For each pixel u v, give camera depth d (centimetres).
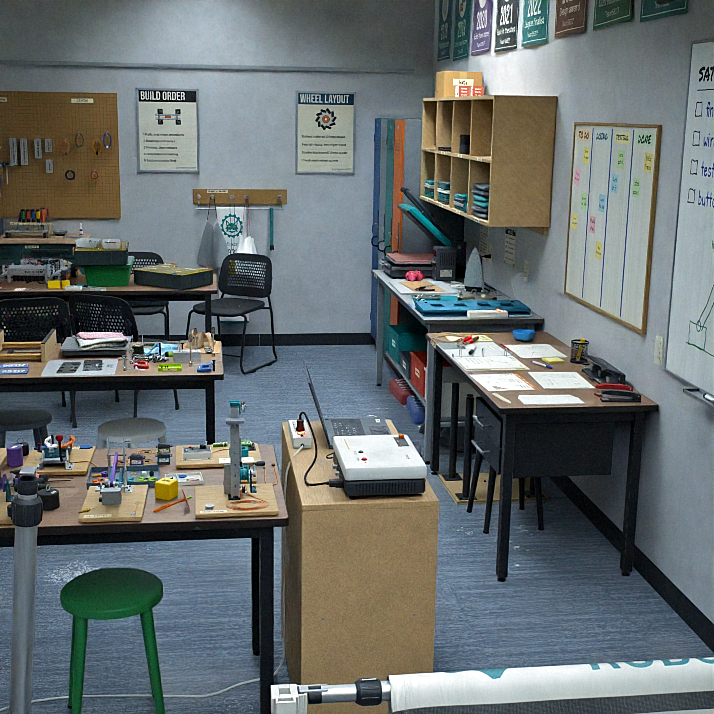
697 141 383.2
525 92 591.6
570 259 518.5
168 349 490.5
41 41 786.4
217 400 696.1
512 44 612.9
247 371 764.2
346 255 851.9
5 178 801.9
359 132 831.9
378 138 812.8
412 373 644.1
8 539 293.2
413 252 734.1
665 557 418.1
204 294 674.8
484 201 563.1
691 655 376.6
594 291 487.0
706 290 377.9
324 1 806.9
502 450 423.3
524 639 386.1
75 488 318.2
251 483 312.3
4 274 671.8
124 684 351.5
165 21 794.9
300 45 811.6
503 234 639.3
